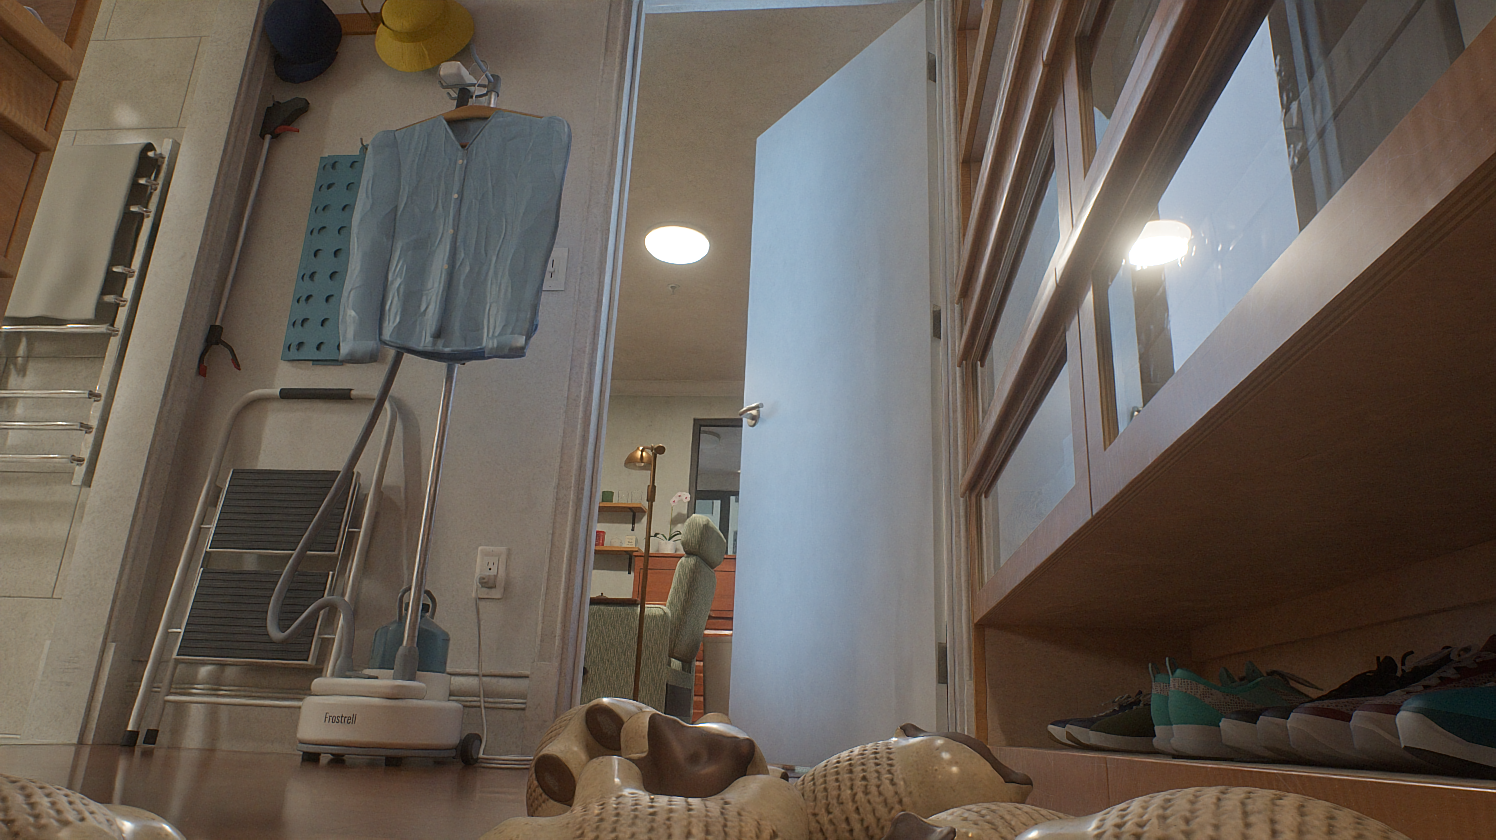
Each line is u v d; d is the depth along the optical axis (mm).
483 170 2044
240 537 2134
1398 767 735
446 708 1801
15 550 2262
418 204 2050
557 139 2028
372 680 1754
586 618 2144
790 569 2582
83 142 2623
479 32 2595
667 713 4160
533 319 1889
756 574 2713
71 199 2409
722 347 6182
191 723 2070
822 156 2883
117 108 2648
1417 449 720
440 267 1988
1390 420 661
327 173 2472
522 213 1977
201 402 2332
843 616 2356
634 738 412
